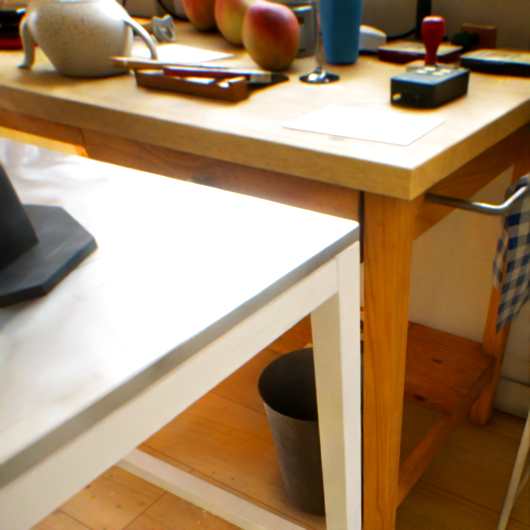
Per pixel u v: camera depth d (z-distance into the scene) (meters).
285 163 0.581
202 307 0.399
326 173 0.563
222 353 0.409
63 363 0.348
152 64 0.699
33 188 0.567
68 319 0.386
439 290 1.344
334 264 0.501
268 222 0.510
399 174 0.523
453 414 1.146
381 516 0.972
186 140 0.630
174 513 1.203
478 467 1.306
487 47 0.919
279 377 1.138
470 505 1.221
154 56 0.782
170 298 0.408
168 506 1.217
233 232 0.494
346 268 0.518
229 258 0.456
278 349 1.304
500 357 1.279
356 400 0.645
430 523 1.185
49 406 0.317
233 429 1.401
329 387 0.614
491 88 0.747
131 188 0.571
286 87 0.749
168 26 0.979
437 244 1.273
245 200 0.549
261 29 0.768
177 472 1.001
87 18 0.724
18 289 0.397
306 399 1.219
